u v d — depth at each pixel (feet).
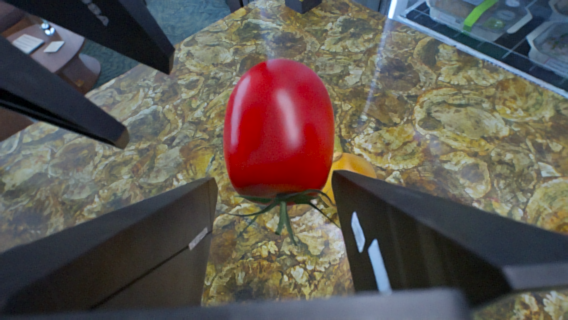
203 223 0.336
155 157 1.464
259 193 0.356
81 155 1.540
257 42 1.896
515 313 0.911
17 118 3.347
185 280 0.266
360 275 0.286
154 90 1.761
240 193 0.374
